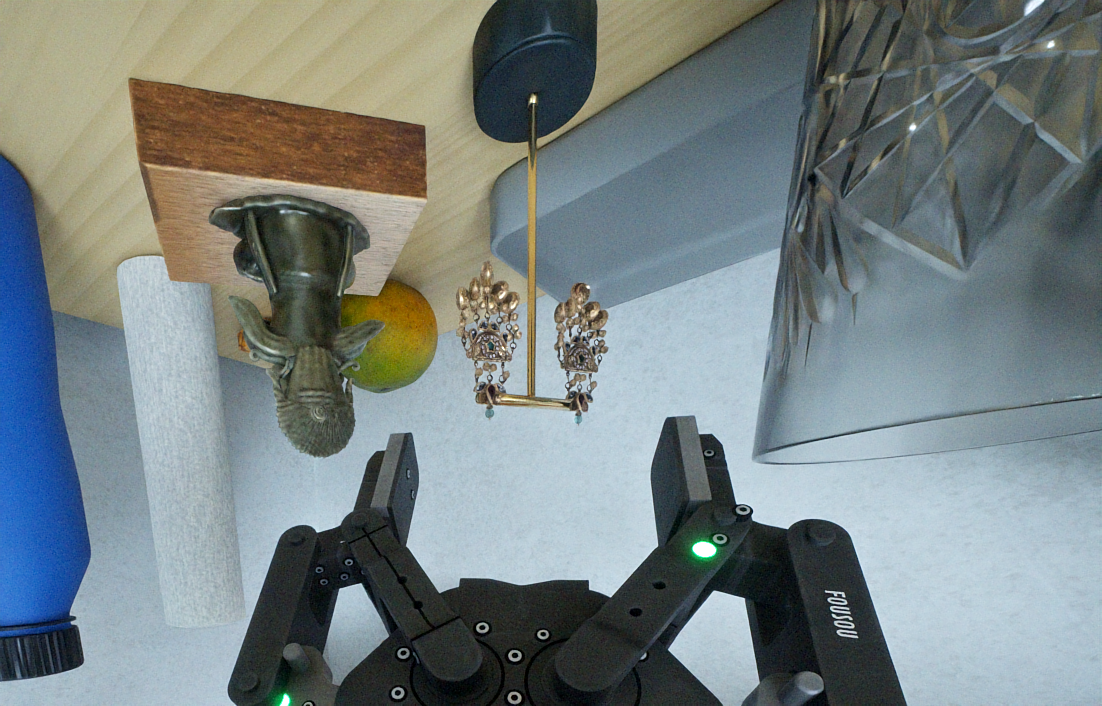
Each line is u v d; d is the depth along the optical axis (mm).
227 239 244
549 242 292
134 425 441
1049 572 259
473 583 128
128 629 453
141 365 311
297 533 145
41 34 173
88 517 420
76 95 197
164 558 336
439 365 465
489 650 115
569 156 225
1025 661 270
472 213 280
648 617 105
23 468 231
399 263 325
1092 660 256
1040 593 262
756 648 125
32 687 401
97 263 308
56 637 259
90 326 409
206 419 325
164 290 302
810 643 102
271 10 170
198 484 326
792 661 108
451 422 467
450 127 221
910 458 284
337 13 172
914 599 293
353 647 609
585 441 394
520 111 192
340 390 235
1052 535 257
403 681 115
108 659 442
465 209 276
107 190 248
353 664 614
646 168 237
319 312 230
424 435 489
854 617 102
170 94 194
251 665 125
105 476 427
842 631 100
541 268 302
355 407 538
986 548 272
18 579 238
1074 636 258
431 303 381
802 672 98
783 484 321
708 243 295
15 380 229
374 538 140
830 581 107
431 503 498
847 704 93
